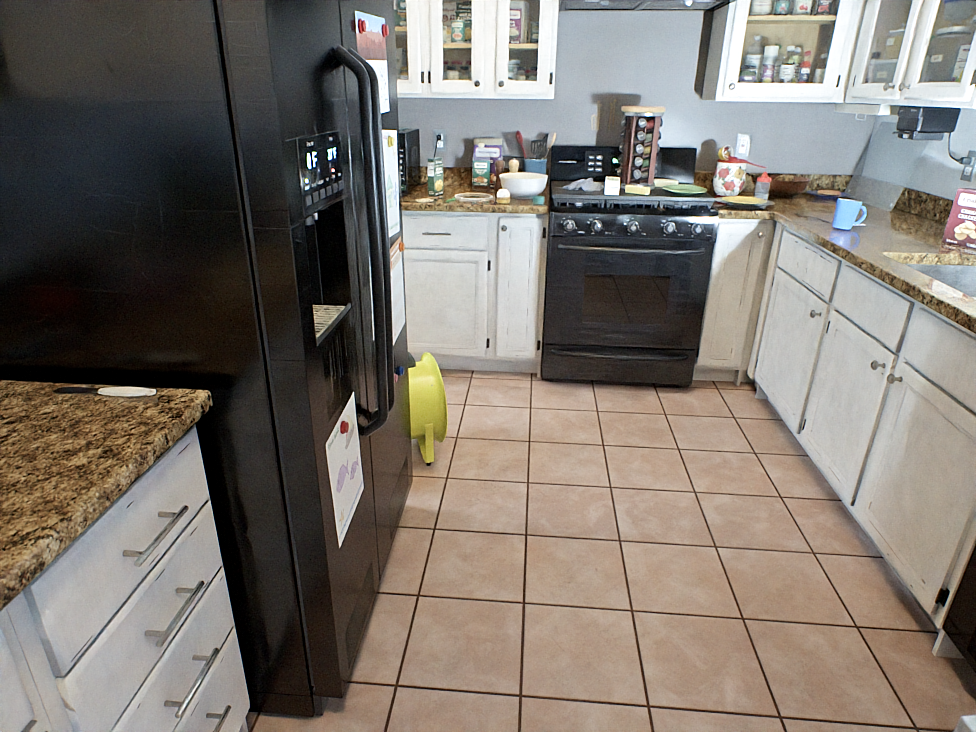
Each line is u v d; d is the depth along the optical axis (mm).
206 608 1216
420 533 2207
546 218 3051
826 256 2419
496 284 3204
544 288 3191
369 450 1654
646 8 3100
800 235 2706
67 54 974
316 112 1153
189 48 955
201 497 1178
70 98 1000
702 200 2942
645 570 2048
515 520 2279
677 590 1967
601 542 2173
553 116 3395
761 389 3176
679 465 2623
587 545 2158
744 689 1644
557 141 3444
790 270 2748
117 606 946
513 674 1680
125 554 951
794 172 3403
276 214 1046
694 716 1572
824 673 1692
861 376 2138
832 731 1539
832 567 2069
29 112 1014
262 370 1166
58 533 785
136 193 1052
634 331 3128
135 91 987
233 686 1347
